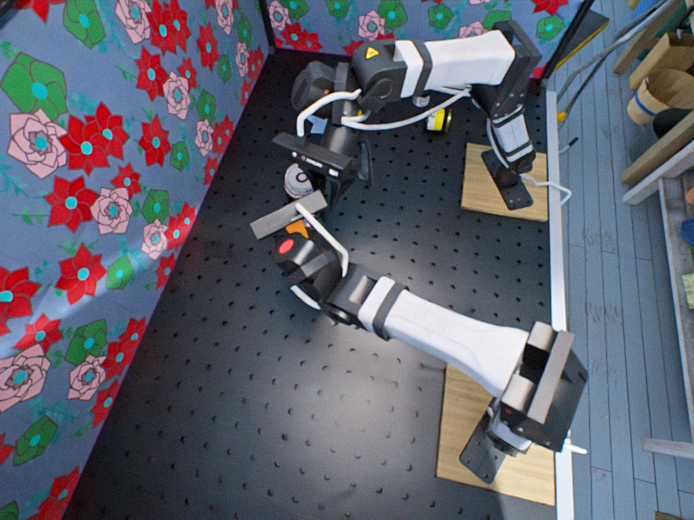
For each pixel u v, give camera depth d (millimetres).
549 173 961
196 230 914
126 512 665
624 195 1878
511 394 312
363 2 1009
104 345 691
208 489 677
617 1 2585
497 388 330
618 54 2354
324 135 568
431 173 968
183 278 859
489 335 351
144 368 773
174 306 830
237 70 1006
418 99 1050
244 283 849
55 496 640
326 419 721
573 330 1613
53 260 551
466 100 1076
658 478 1369
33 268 522
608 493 1355
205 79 861
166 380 762
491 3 942
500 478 659
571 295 1681
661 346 1573
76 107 542
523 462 669
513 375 320
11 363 515
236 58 988
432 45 512
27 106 473
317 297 502
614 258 1754
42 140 501
